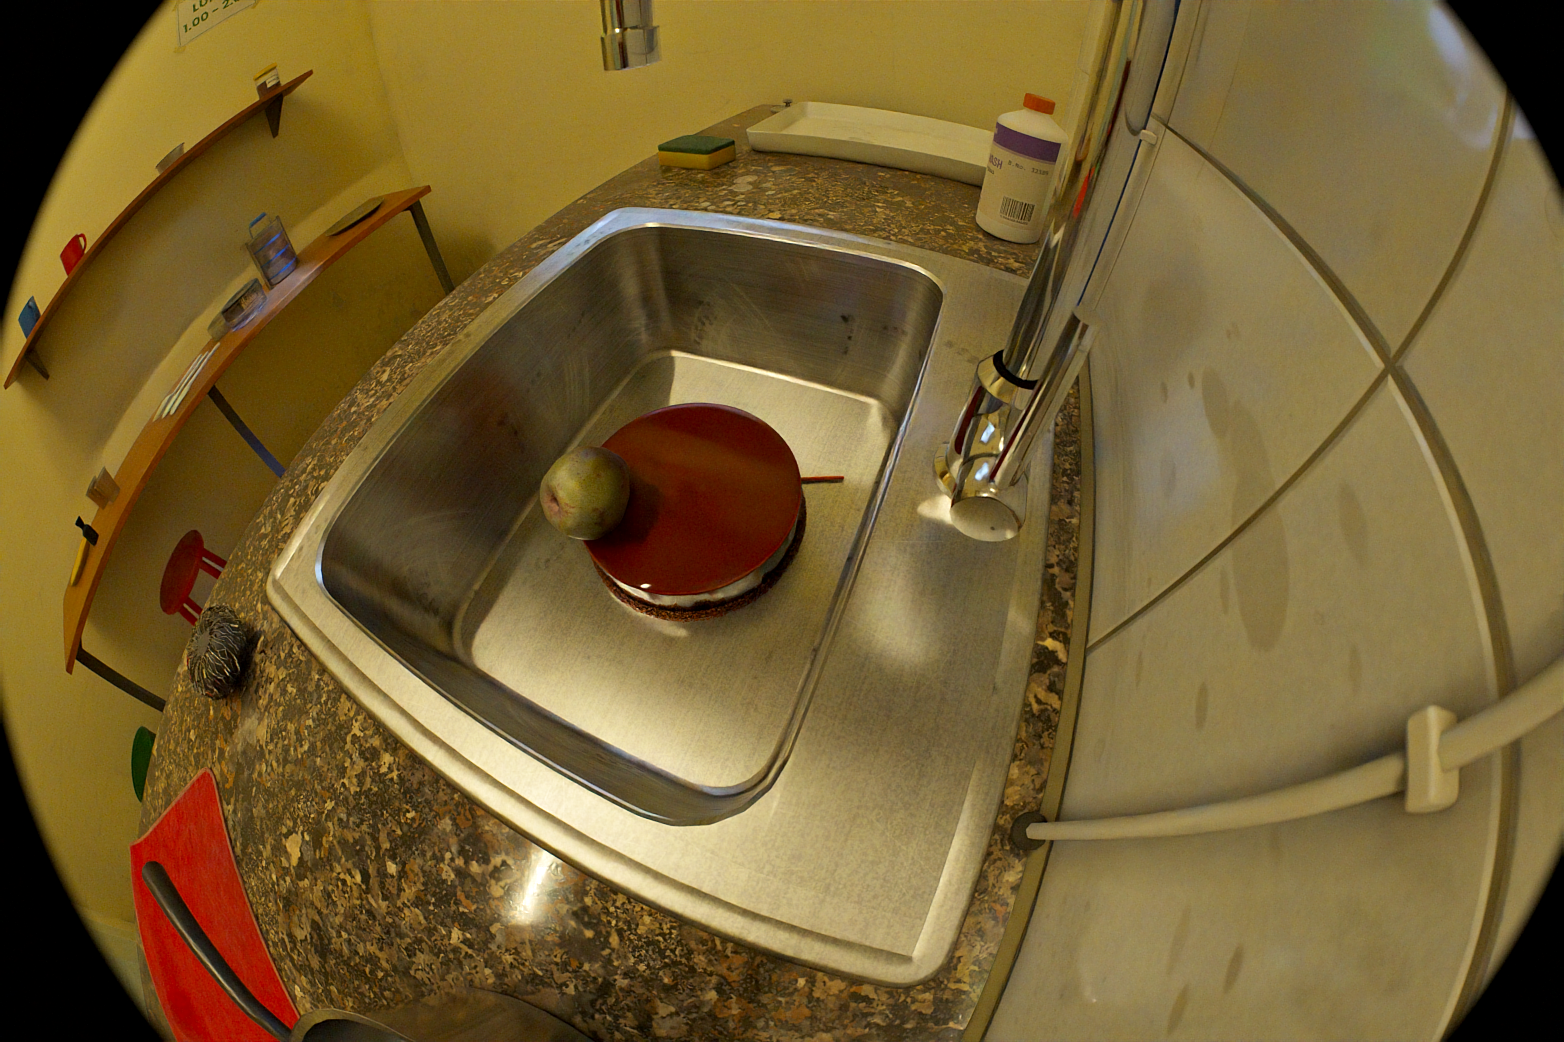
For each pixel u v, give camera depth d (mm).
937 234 467
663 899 165
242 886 110
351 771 177
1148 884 106
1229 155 142
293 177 734
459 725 199
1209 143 161
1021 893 192
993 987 161
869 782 198
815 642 409
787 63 754
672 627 412
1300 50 62
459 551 396
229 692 176
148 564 582
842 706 216
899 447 299
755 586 420
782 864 178
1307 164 85
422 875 156
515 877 165
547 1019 122
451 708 203
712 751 358
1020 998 128
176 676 171
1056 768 224
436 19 656
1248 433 134
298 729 182
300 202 811
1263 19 75
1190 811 92
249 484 982
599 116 941
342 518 268
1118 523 237
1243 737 97
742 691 385
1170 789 121
